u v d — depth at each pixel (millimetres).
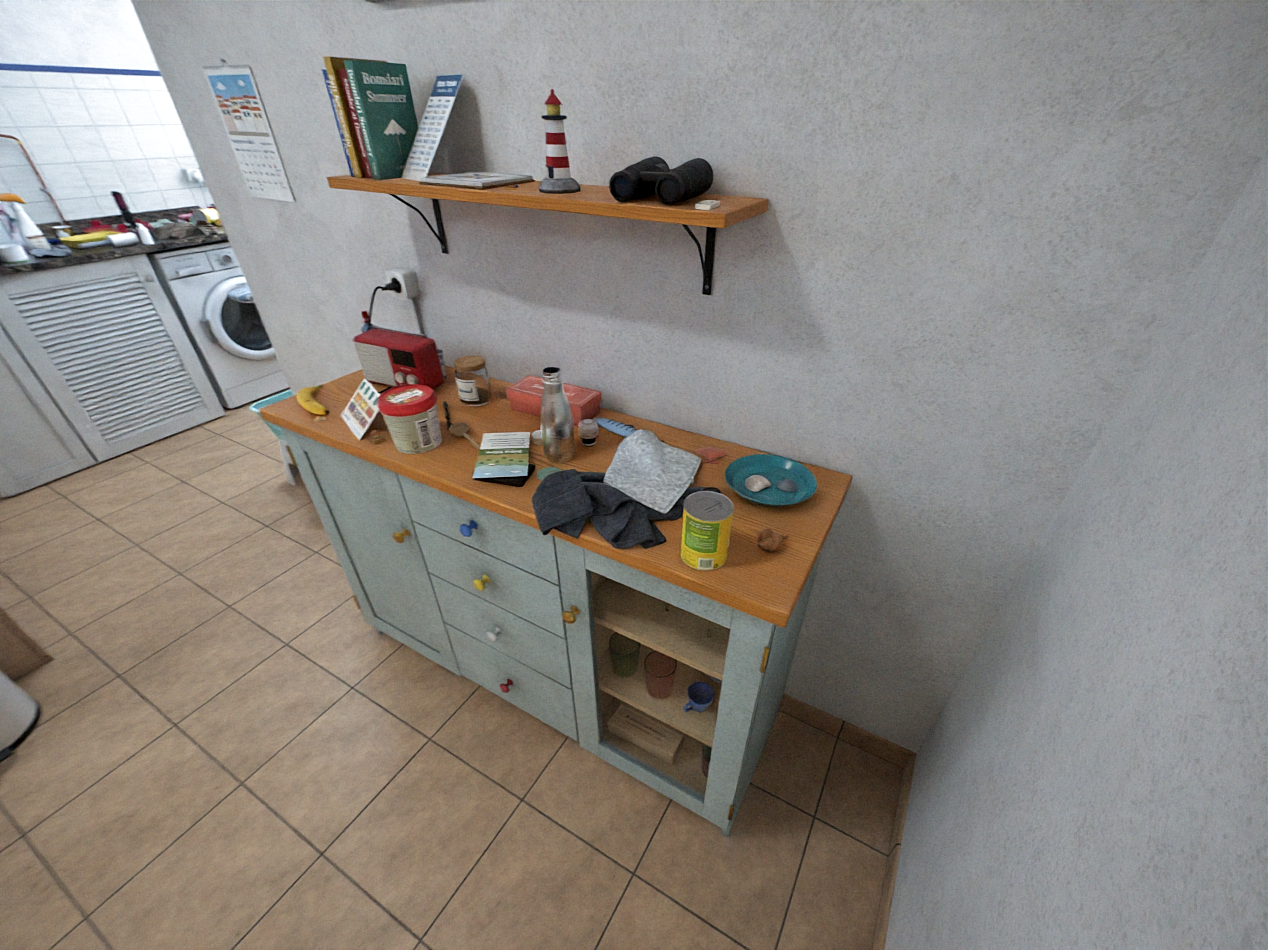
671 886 1224
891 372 951
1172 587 514
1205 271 674
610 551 897
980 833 782
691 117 901
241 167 1531
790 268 946
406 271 1394
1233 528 455
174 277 2691
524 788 1398
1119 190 697
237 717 1554
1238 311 564
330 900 1198
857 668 1355
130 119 2805
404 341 1302
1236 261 605
